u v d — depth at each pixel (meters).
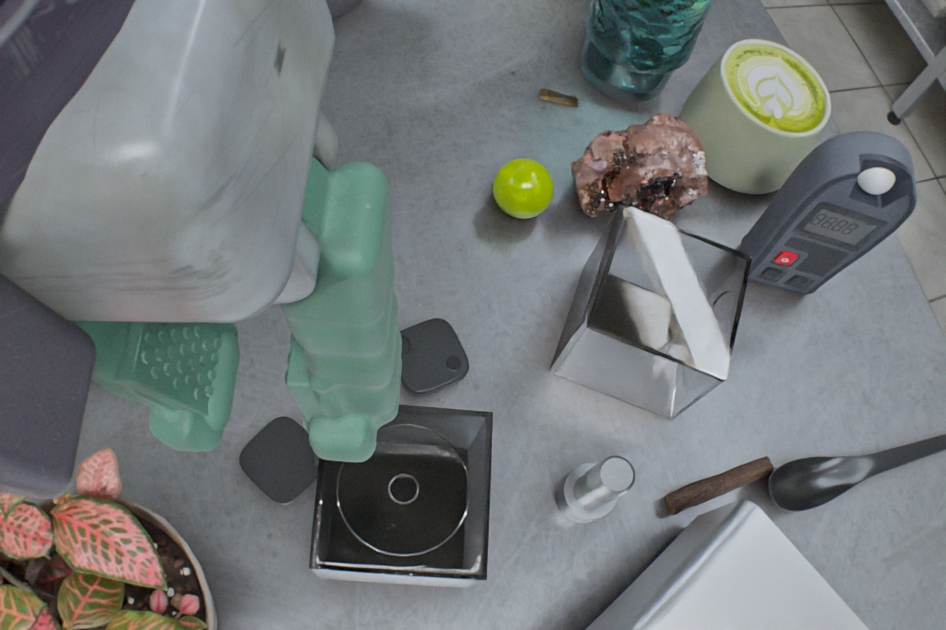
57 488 0.081
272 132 0.077
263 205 0.075
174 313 0.080
